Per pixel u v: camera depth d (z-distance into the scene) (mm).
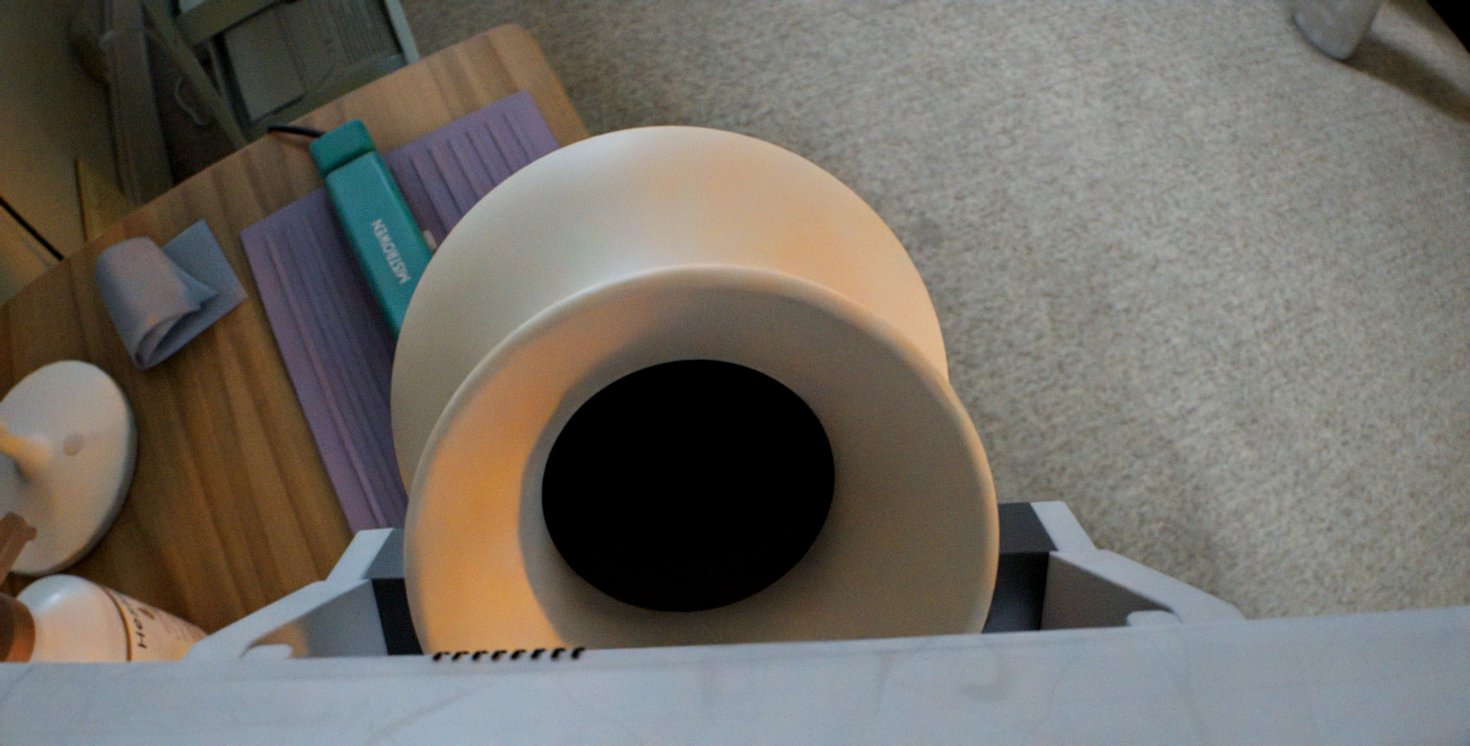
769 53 1533
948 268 1446
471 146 567
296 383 536
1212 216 1469
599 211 154
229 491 527
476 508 115
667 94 1517
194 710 85
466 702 85
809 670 87
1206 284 1442
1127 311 1432
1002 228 1461
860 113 1506
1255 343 1422
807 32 1543
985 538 115
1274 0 1590
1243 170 1490
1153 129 1504
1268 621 91
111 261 520
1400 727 74
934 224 1462
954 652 89
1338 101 1534
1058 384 1407
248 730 83
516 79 580
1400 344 1425
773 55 1532
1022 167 1484
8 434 477
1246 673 83
